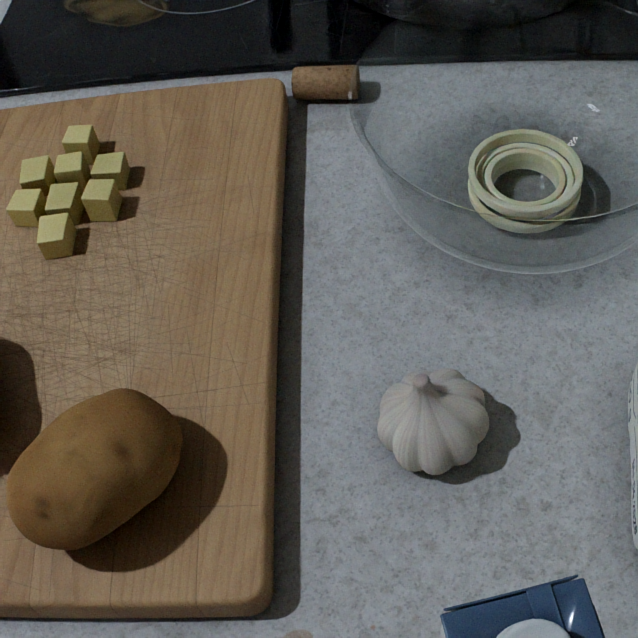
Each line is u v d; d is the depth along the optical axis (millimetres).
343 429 476
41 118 592
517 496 452
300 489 457
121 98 599
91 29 674
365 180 576
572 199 531
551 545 437
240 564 412
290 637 413
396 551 437
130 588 405
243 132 574
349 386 491
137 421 404
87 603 401
